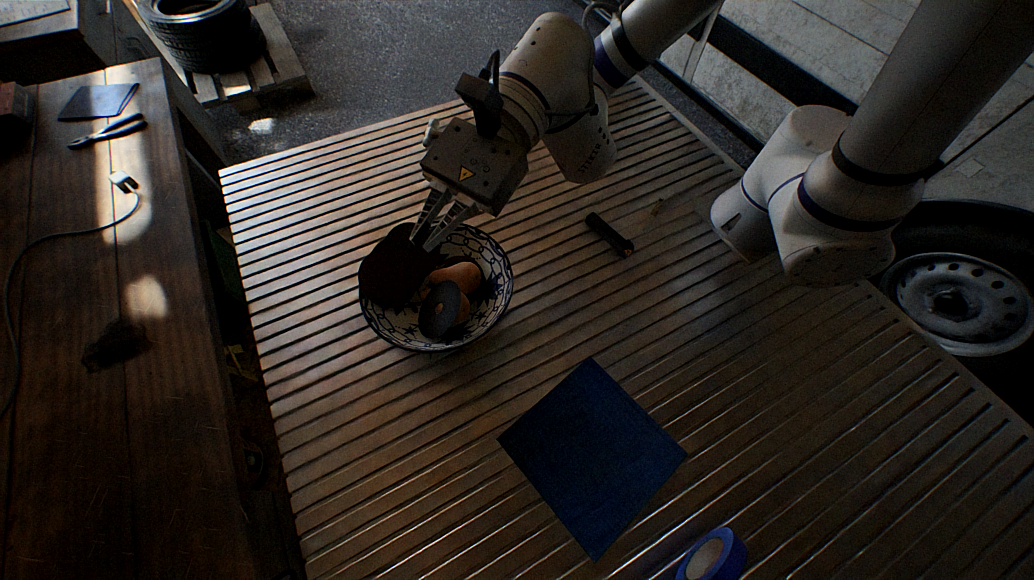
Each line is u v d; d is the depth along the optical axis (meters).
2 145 1.004
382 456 0.713
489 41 2.938
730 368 0.816
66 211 0.906
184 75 2.389
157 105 1.101
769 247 0.938
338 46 2.846
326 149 1.108
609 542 0.656
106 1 1.475
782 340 0.851
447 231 0.490
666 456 0.726
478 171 0.481
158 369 0.728
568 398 0.774
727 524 0.674
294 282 0.889
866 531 0.675
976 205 1.256
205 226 1.578
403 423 0.743
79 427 0.674
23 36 1.180
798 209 0.677
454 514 0.671
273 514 0.749
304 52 2.800
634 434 0.744
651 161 1.120
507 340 0.833
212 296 0.841
